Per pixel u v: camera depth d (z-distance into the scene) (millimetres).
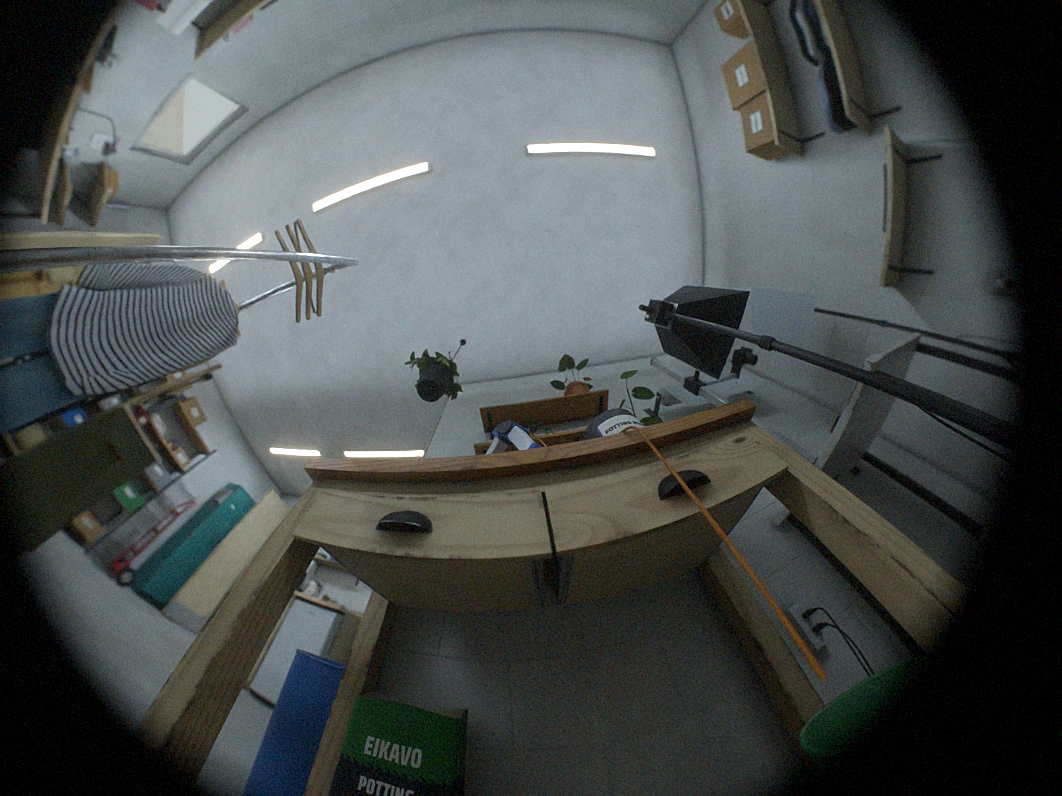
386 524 286
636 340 1929
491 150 1390
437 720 150
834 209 473
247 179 1277
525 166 1438
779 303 752
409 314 1841
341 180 1412
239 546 1512
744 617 211
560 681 260
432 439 1318
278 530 265
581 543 233
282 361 1983
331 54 801
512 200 1536
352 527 279
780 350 317
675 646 259
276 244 1555
